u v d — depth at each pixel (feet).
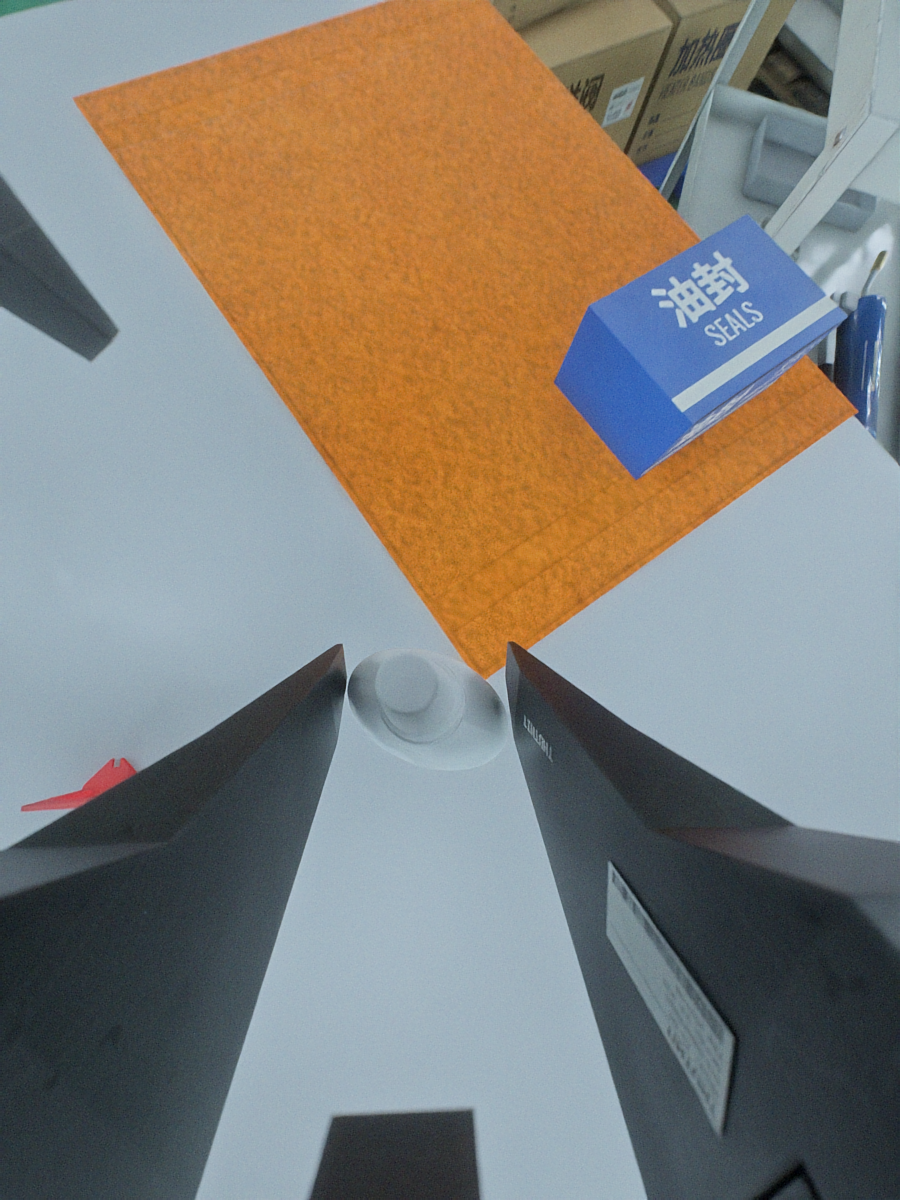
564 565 1.190
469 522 1.191
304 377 1.240
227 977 0.186
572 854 0.220
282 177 1.387
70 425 1.155
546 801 0.251
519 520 1.207
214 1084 0.182
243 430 1.199
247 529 1.139
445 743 0.301
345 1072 0.908
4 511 1.090
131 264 1.279
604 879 0.188
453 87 1.546
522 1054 0.945
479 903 1.000
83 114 1.365
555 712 0.227
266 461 1.186
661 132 4.154
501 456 1.245
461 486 1.212
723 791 0.170
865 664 1.225
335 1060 0.911
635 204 1.509
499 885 1.012
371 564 1.151
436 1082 0.919
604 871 0.187
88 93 1.383
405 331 1.306
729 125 2.919
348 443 1.208
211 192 1.347
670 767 0.184
